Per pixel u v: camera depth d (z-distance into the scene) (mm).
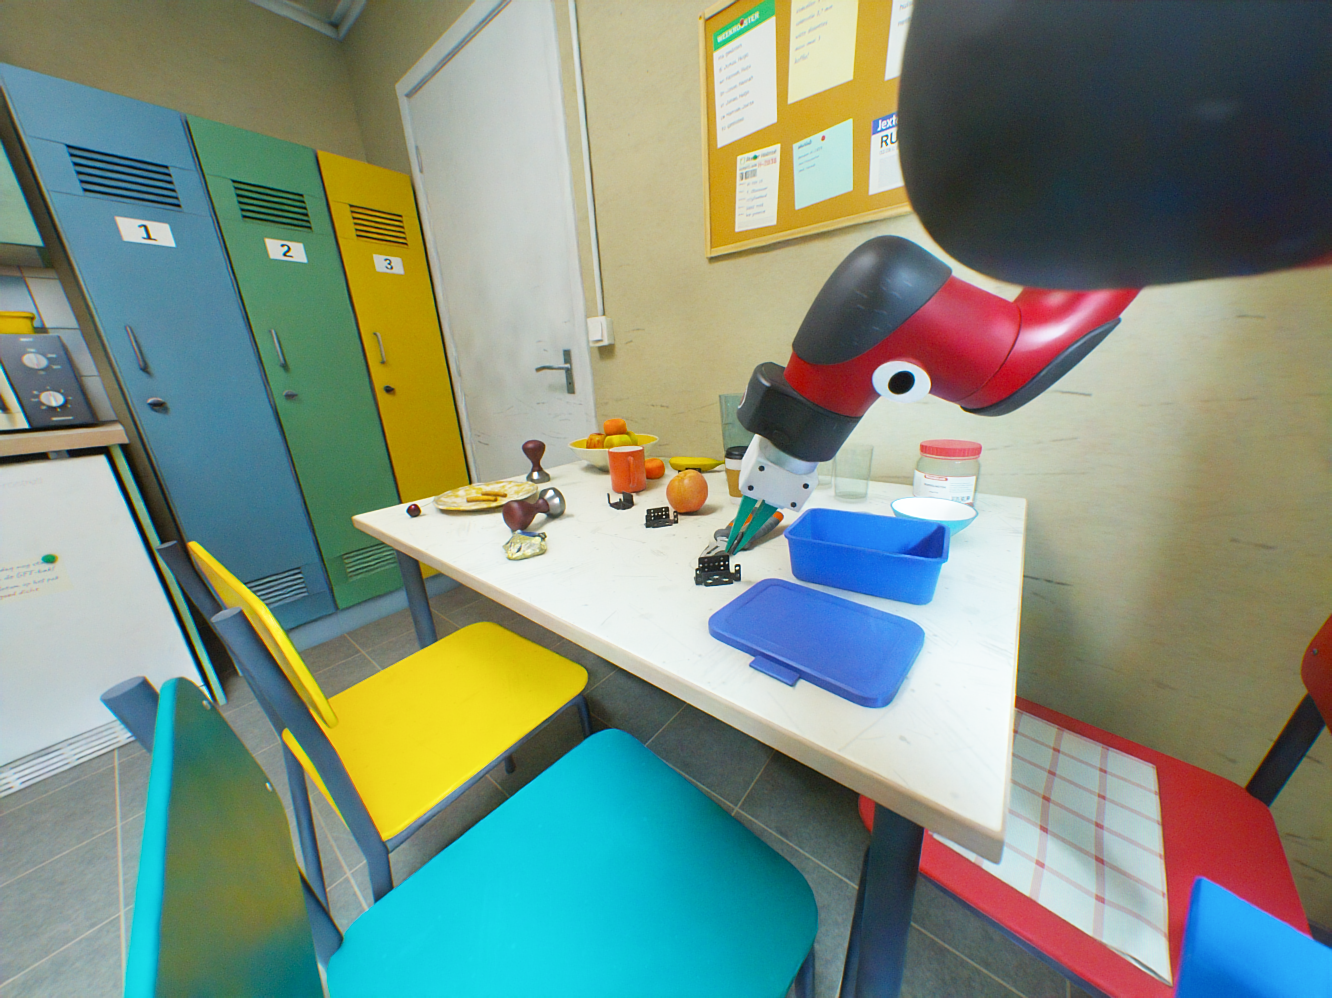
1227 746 742
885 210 832
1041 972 734
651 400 1328
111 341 1250
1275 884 461
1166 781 575
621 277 1278
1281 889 457
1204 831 514
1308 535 633
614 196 1220
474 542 725
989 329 322
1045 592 844
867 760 300
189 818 238
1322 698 458
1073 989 713
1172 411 683
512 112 1378
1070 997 704
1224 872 473
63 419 1233
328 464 1683
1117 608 784
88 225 1194
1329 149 82
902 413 916
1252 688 707
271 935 255
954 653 402
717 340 1139
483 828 556
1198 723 757
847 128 839
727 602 506
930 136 123
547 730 1278
